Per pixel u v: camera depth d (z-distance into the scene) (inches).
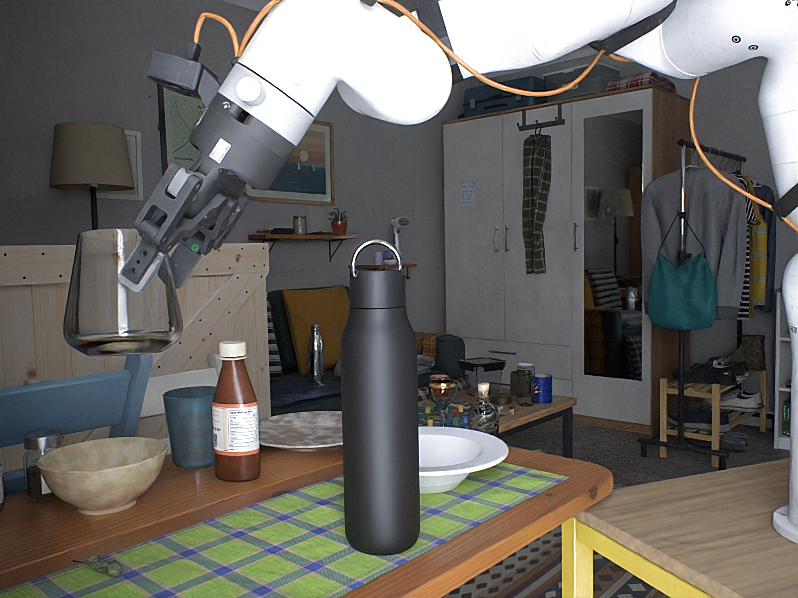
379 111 22.28
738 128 152.64
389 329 24.29
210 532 27.39
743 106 151.67
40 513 29.84
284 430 41.97
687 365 161.78
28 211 107.57
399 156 170.34
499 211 168.33
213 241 24.50
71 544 26.53
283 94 21.10
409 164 173.18
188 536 27.04
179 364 79.66
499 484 32.30
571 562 33.62
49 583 23.35
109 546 26.28
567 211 156.21
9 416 31.37
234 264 85.56
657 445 131.23
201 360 82.80
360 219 161.10
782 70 25.83
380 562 24.41
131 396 35.25
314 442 39.17
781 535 29.26
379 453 24.33
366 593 22.33
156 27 122.25
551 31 23.41
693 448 126.58
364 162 161.48
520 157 163.42
